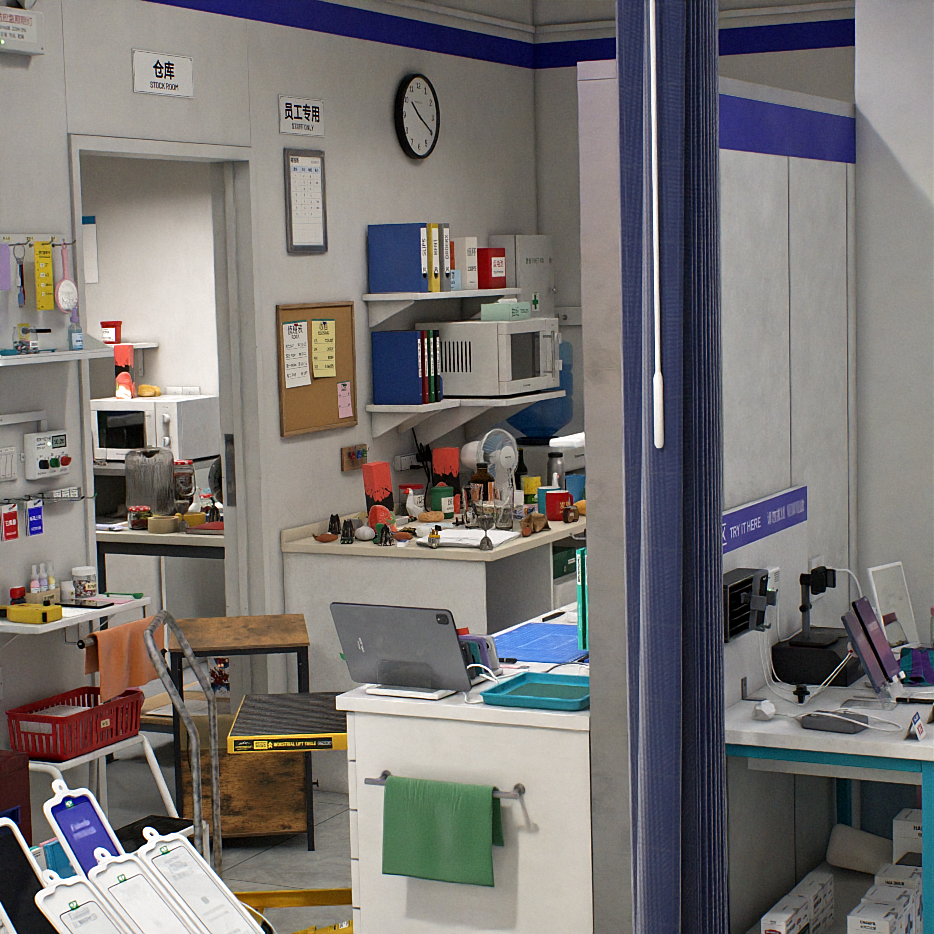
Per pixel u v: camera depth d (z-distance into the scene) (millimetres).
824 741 3546
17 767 4902
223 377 6495
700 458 3267
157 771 5557
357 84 6990
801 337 4212
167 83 5990
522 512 6946
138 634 5424
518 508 6774
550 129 8255
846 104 4462
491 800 3562
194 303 9091
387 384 7070
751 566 3895
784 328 4110
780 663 4004
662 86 3201
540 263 8041
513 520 7037
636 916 3438
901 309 4521
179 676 6343
